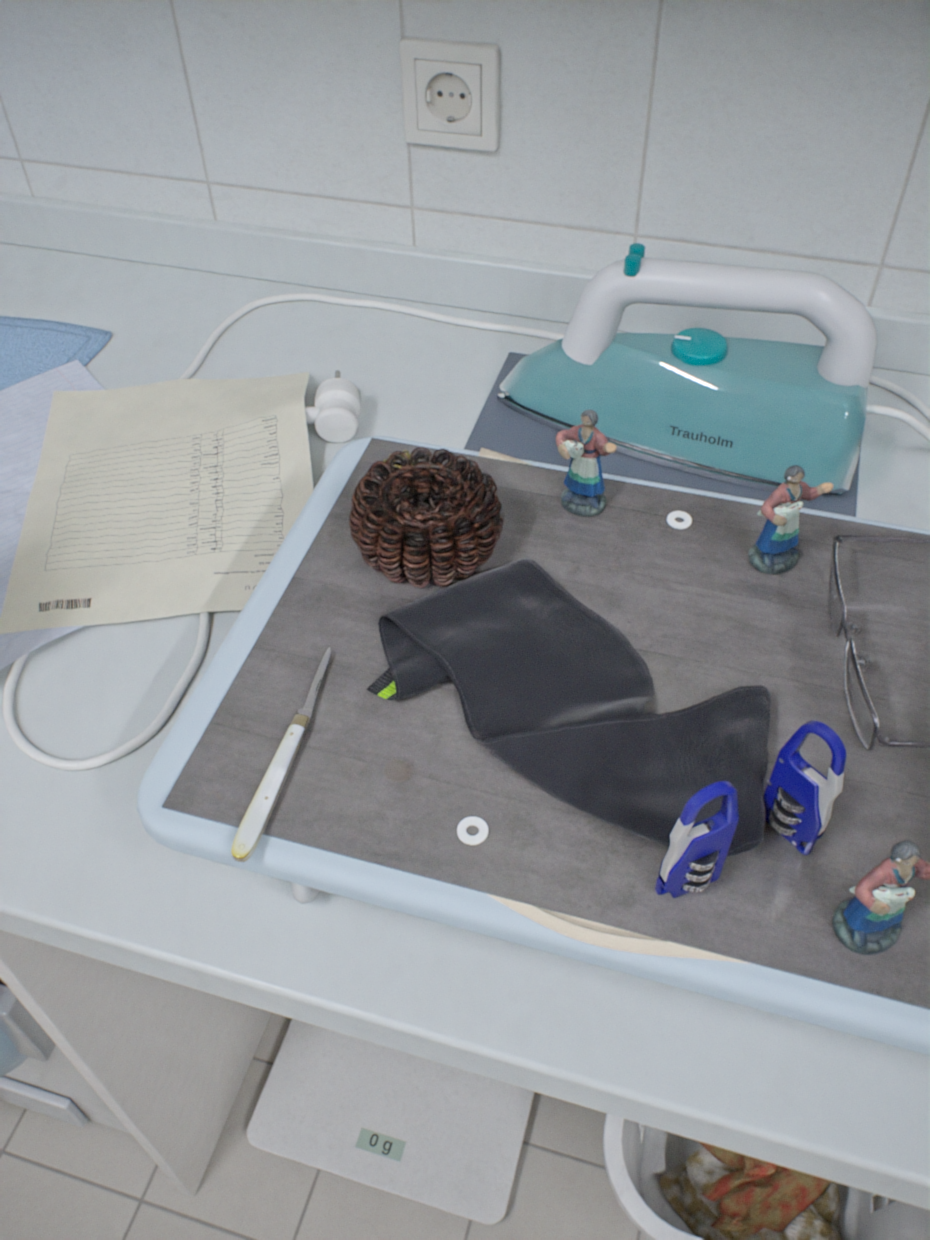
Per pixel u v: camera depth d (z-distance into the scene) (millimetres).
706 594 587
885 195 799
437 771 510
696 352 757
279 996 536
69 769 623
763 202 830
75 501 782
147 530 762
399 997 529
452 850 481
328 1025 547
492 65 806
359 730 528
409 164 893
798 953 444
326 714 535
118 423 851
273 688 547
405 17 807
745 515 631
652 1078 500
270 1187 1300
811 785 445
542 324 945
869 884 410
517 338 931
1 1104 1374
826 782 442
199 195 976
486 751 518
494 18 789
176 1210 1285
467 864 476
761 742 497
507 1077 524
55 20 892
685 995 527
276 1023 1439
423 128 857
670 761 508
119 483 793
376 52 833
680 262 729
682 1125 502
